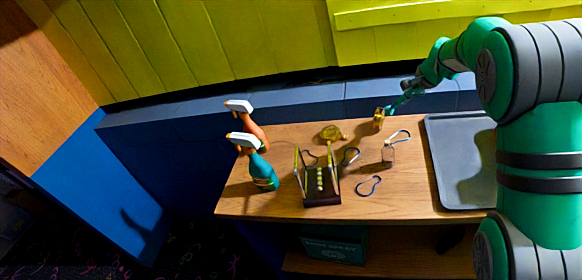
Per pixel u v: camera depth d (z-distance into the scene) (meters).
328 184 0.805
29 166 1.087
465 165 0.734
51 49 1.195
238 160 1.018
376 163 0.838
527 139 0.220
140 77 1.250
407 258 1.129
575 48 0.191
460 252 1.073
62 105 1.252
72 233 2.224
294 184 0.864
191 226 1.960
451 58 0.446
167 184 1.681
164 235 1.920
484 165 0.714
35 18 1.095
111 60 1.204
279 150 1.000
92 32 1.102
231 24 0.982
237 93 1.217
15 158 1.036
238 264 1.642
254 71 1.115
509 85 0.217
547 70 0.199
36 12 1.070
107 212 1.480
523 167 0.224
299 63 1.051
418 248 1.146
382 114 0.986
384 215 0.702
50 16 1.074
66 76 1.274
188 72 1.179
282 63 1.065
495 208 0.618
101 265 1.871
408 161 0.809
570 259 0.200
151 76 1.233
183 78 1.208
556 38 0.200
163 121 1.249
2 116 0.997
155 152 1.450
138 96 1.347
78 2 1.004
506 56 0.216
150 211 1.816
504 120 0.244
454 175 0.722
